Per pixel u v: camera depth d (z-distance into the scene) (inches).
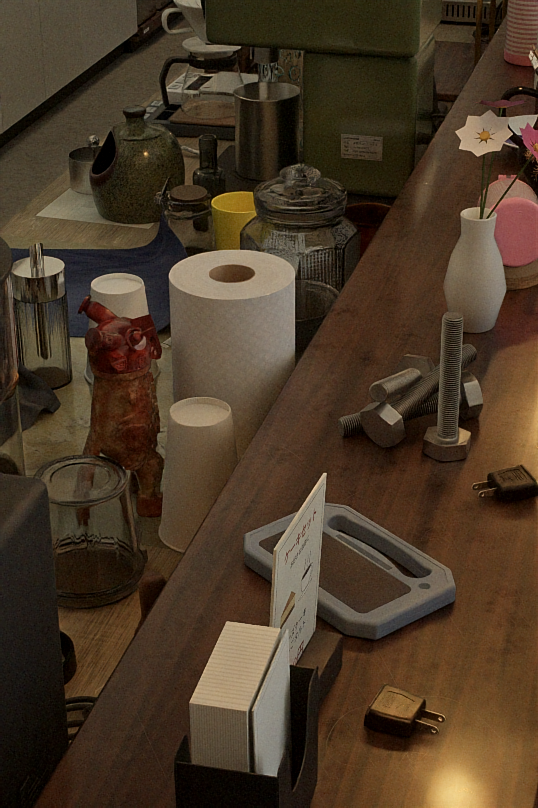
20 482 43.91
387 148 90.75
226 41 89.67
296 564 42.03
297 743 41.04
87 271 86.68
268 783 36.46
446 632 47.19
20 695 44.00
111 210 92.51
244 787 36.68
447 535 51.80
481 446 56.88
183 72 119.57
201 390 63.40
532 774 41.70
